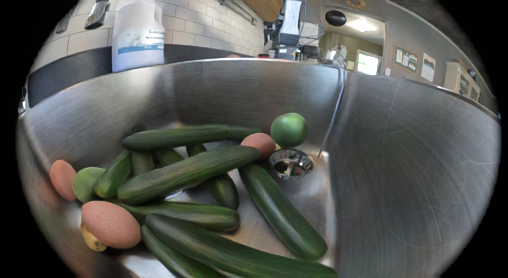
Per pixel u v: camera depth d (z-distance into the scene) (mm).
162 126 334
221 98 296
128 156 185
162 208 124
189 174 141
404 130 81
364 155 145
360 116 178
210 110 322
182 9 296
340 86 214
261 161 269
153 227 88
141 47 193
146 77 239
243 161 178
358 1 712
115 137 206
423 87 55
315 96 239
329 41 2811
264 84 254
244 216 163
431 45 573
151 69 242
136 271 56
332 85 218
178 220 107
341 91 199
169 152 218
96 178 114
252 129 291
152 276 60
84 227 52
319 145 292
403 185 67
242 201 186
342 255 91
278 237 136
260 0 555
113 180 120
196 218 123
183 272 65
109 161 195
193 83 293
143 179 122
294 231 114
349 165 180
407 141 75
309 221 156
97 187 94
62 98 71
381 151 111
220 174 170
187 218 121
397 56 1007
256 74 247
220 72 262
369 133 144
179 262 74
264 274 69
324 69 207
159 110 310
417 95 63
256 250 96
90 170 112
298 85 237
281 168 249
